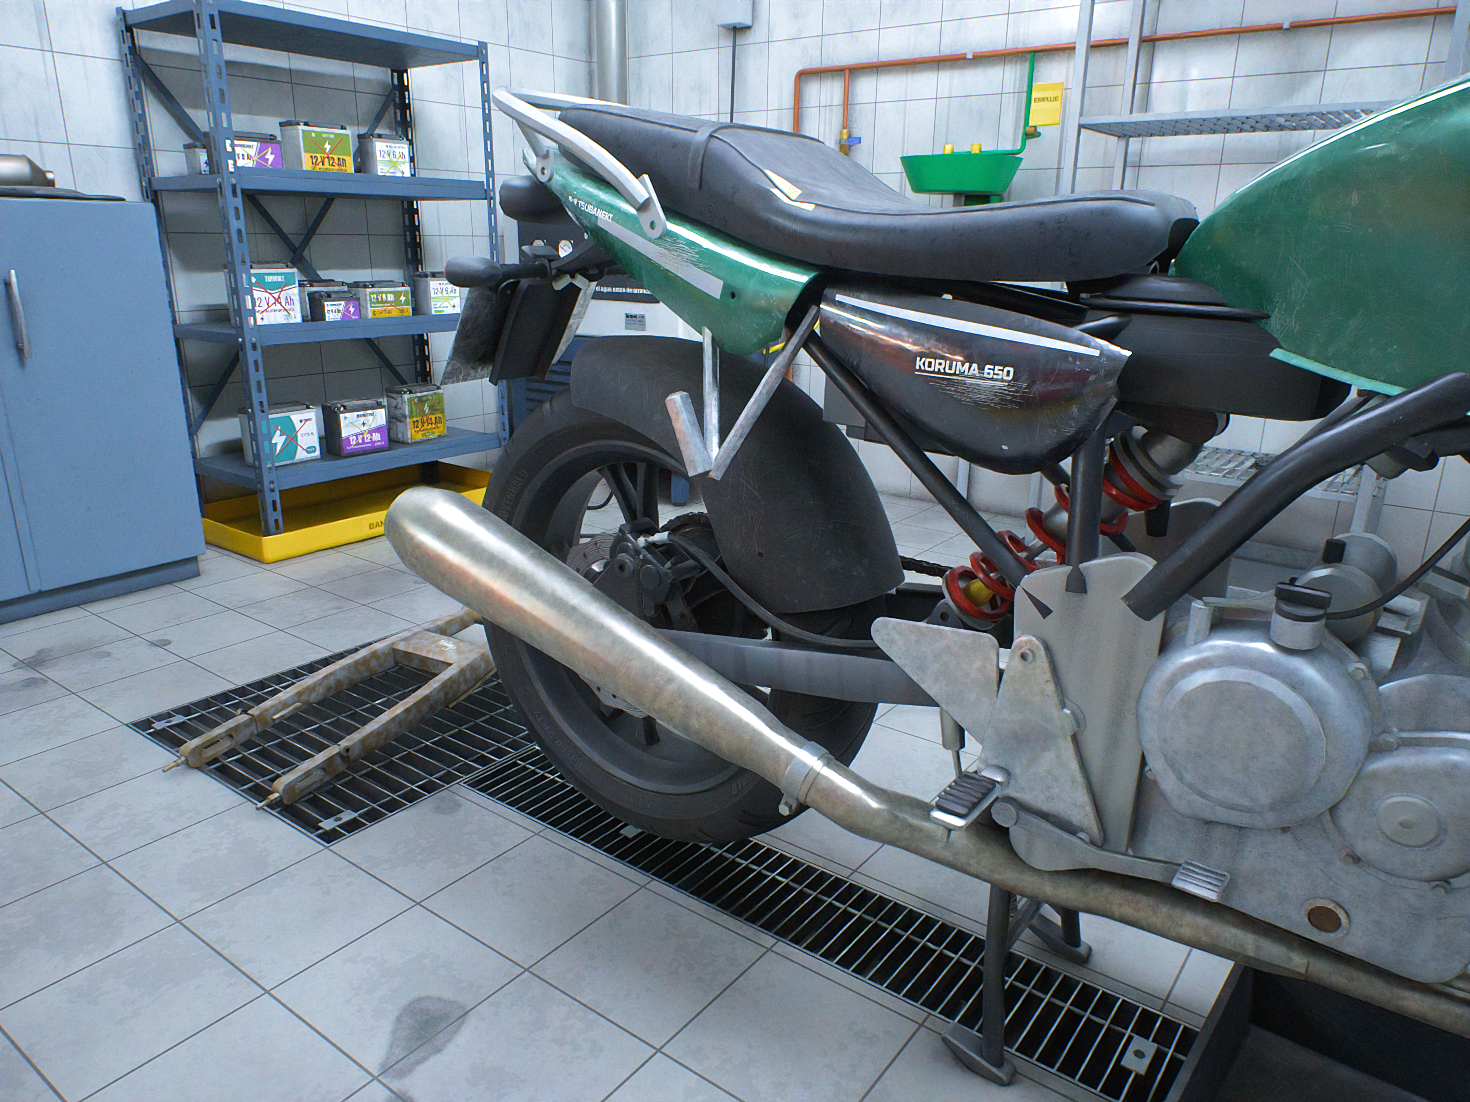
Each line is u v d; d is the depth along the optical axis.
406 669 1.988
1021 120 2.840
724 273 0.967
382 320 2.740
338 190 2.569
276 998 1.127
